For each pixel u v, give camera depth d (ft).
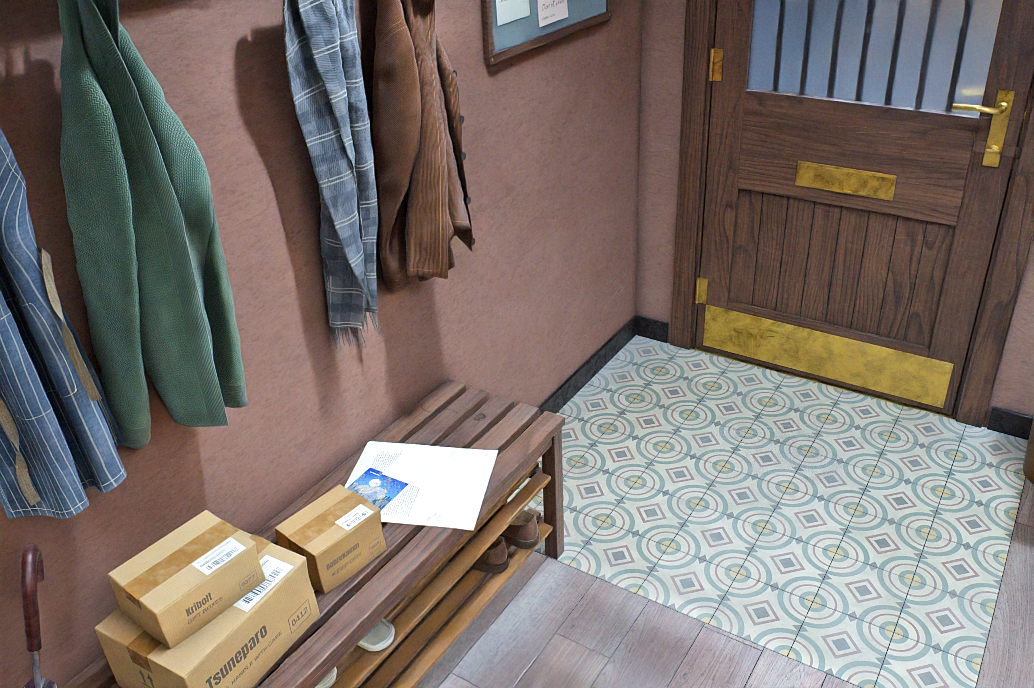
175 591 4.647
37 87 4.174
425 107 5.877
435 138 5.968
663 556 7.844
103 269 4.380
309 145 5.397
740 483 8.649
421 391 7.547
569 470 8.954
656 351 10.848
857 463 8.827
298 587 5.240
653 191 10.182
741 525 8.138
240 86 5.183
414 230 6.241
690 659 6.866
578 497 8.582
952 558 7.643
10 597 4.706
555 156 8.485
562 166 8.646
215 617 4.854
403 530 6.136
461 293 7.697
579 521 8.288
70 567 4.988
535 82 7.868
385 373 7.059
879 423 9.381
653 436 9.370
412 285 7.076
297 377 6.209
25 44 4.075
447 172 6.202
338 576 5.673
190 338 4.682
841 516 8.175
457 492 6.451
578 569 7.761
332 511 5.792
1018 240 8.190
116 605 5.333
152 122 4.264
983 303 8.677
